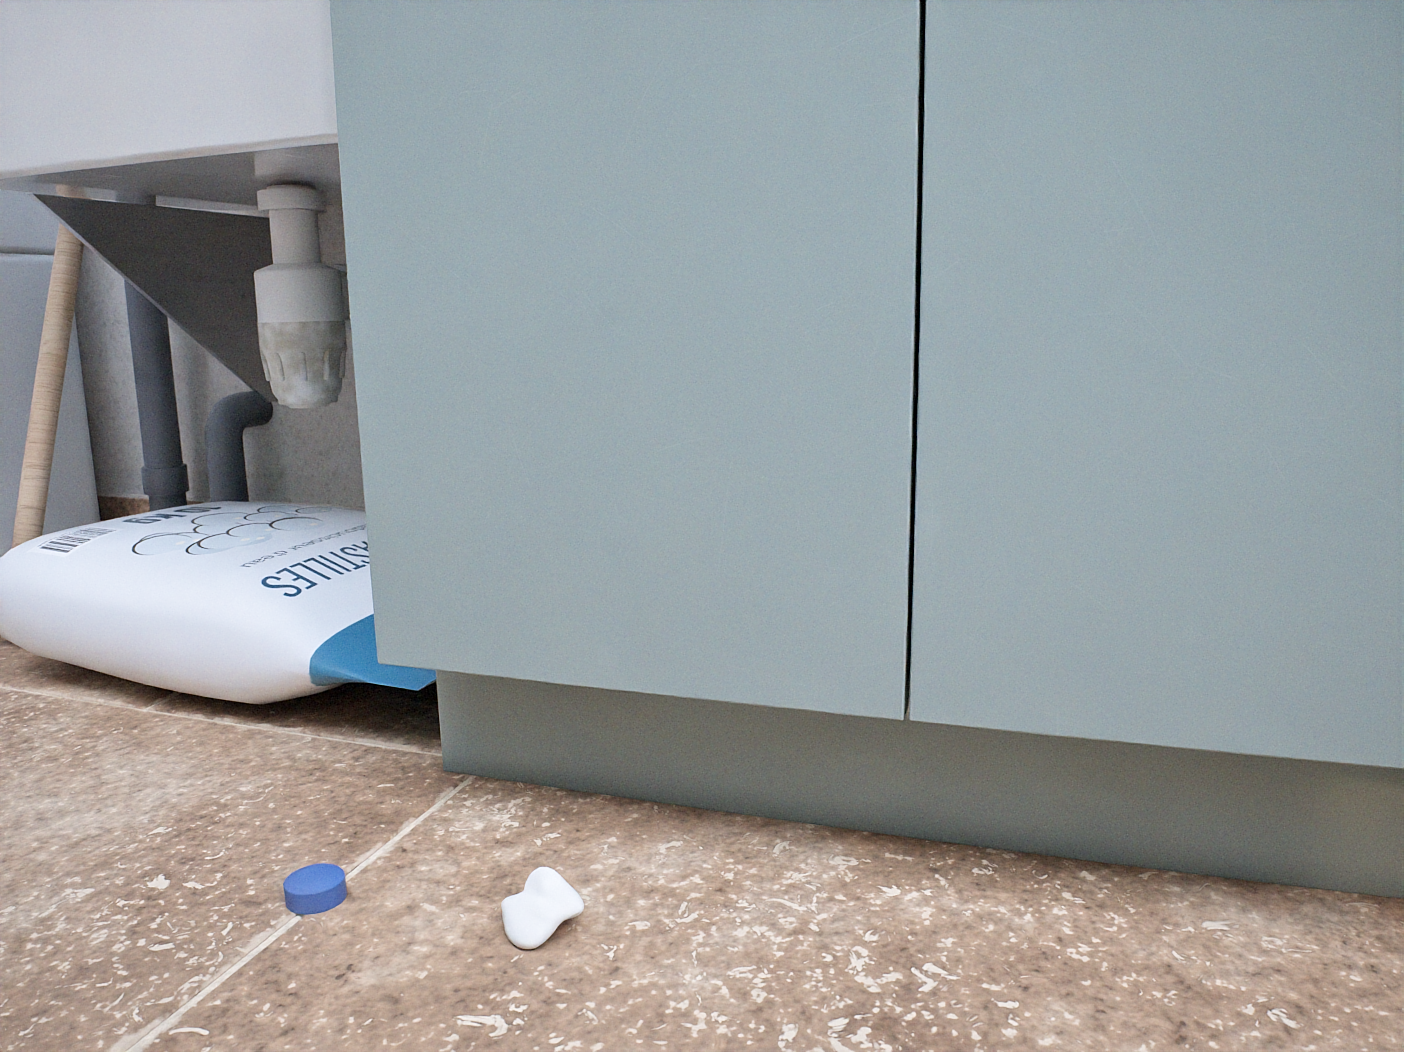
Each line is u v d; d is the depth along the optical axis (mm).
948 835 559
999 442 452
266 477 1167
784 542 492
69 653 784
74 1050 400
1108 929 477
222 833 578
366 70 512
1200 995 427
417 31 500
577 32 475
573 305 502
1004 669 471
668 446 501
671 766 605
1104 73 410
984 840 553
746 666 511
